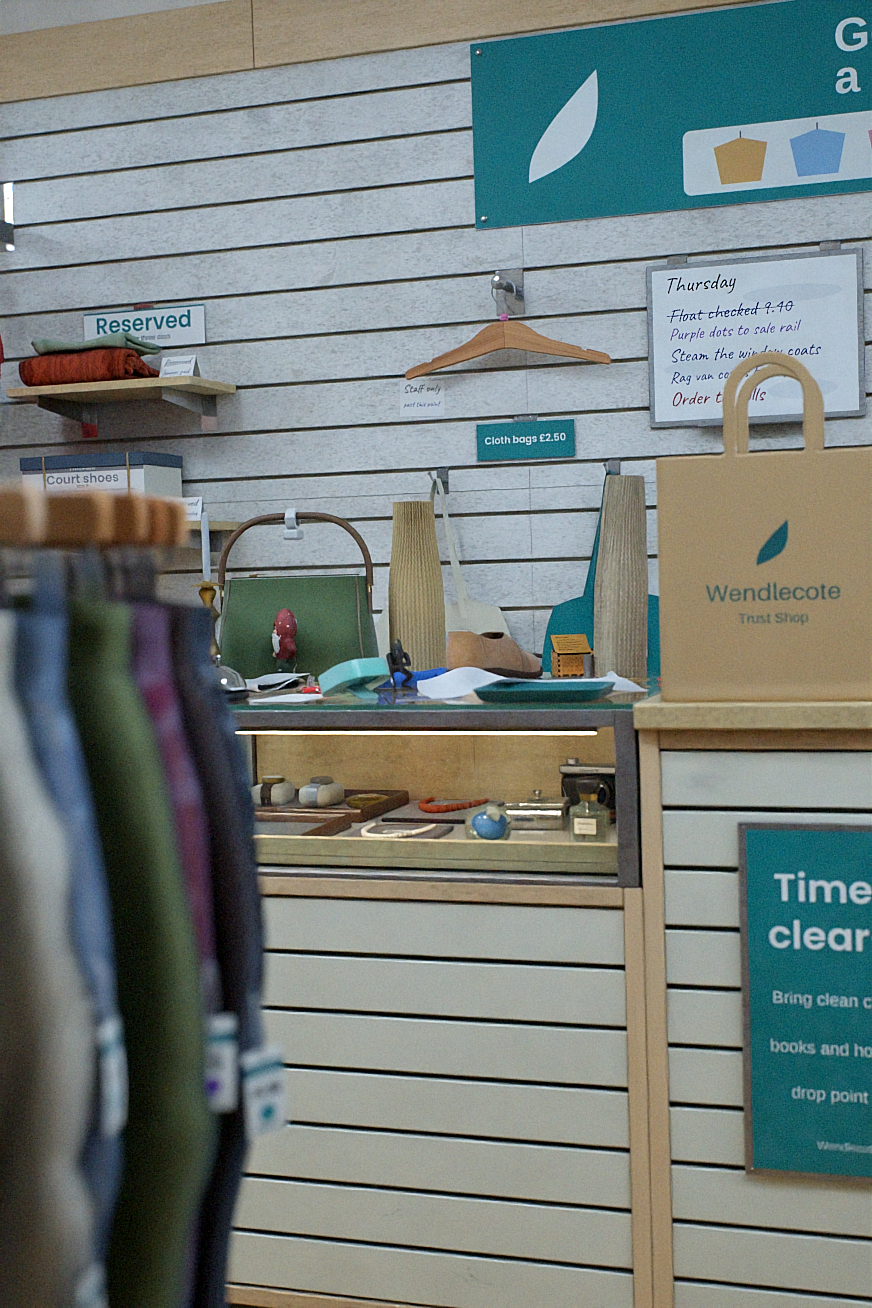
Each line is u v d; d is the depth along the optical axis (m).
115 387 3.534
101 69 3.738
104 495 0.943
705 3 3.309
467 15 3.463
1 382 3.884
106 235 3.773
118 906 0.947
